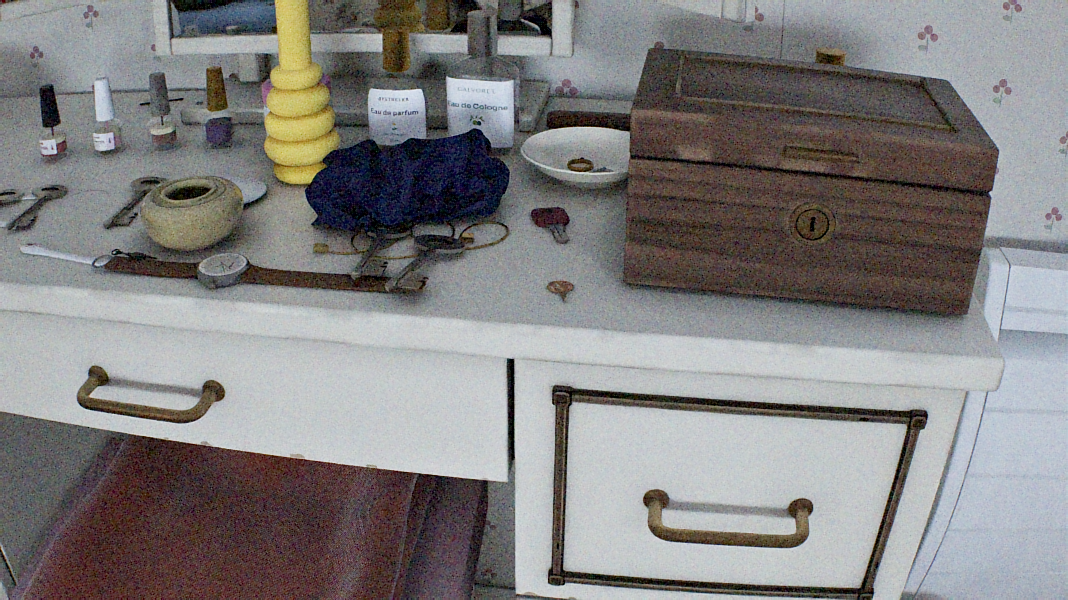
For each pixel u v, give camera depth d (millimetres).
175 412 617
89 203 738
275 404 645
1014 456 948
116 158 827
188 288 611
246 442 666
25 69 1035
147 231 642
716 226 576
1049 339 918
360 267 609
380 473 847
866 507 613
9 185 782
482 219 698
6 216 722
